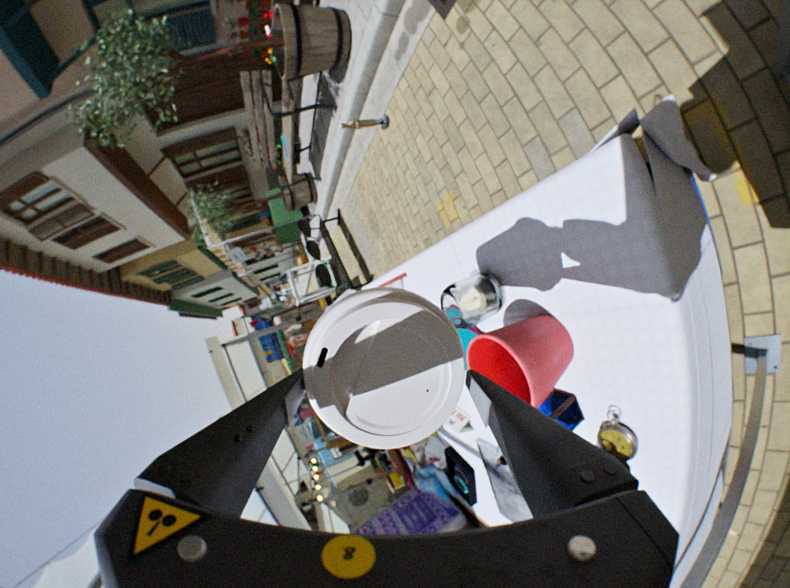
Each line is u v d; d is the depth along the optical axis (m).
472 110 1.186
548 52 0.736
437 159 1.572
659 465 0.187
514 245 0.328
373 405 0.131
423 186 1.806
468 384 0.149
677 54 0.387
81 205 2.825
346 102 2.164
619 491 0.051
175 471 0.055
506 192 1.201
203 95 3.161
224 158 4.951
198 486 0.053
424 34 1.220
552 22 0.659
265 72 2.083
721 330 0.234
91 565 0.321
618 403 0.236
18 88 0.862
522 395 0.303
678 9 0.311
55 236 2.952
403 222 2.241
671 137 0.225
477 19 0.909
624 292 0.211
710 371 0.196
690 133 0.460
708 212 0.483
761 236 0.352
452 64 1.161
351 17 1.566
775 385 0.323
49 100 1.492
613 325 0.229
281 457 4.398
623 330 0.219
